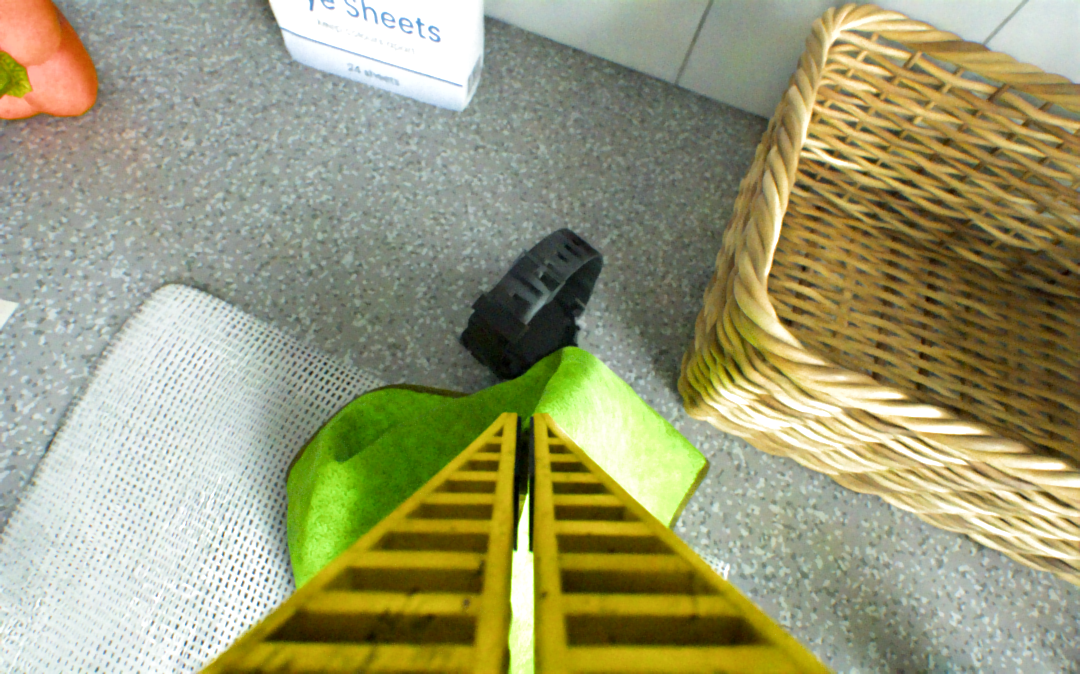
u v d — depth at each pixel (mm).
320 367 259
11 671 197
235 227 285
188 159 299
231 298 268
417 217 302
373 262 287
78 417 236
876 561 255
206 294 268
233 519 224
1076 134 262
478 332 225
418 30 292
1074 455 285
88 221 276
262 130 313
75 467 225
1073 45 277
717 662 58
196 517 226
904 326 307
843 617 243
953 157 290
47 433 232
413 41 299
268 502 228
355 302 276
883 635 242
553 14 359
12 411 234
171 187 290
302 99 327
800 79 226
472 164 323
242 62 333
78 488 221
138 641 203
